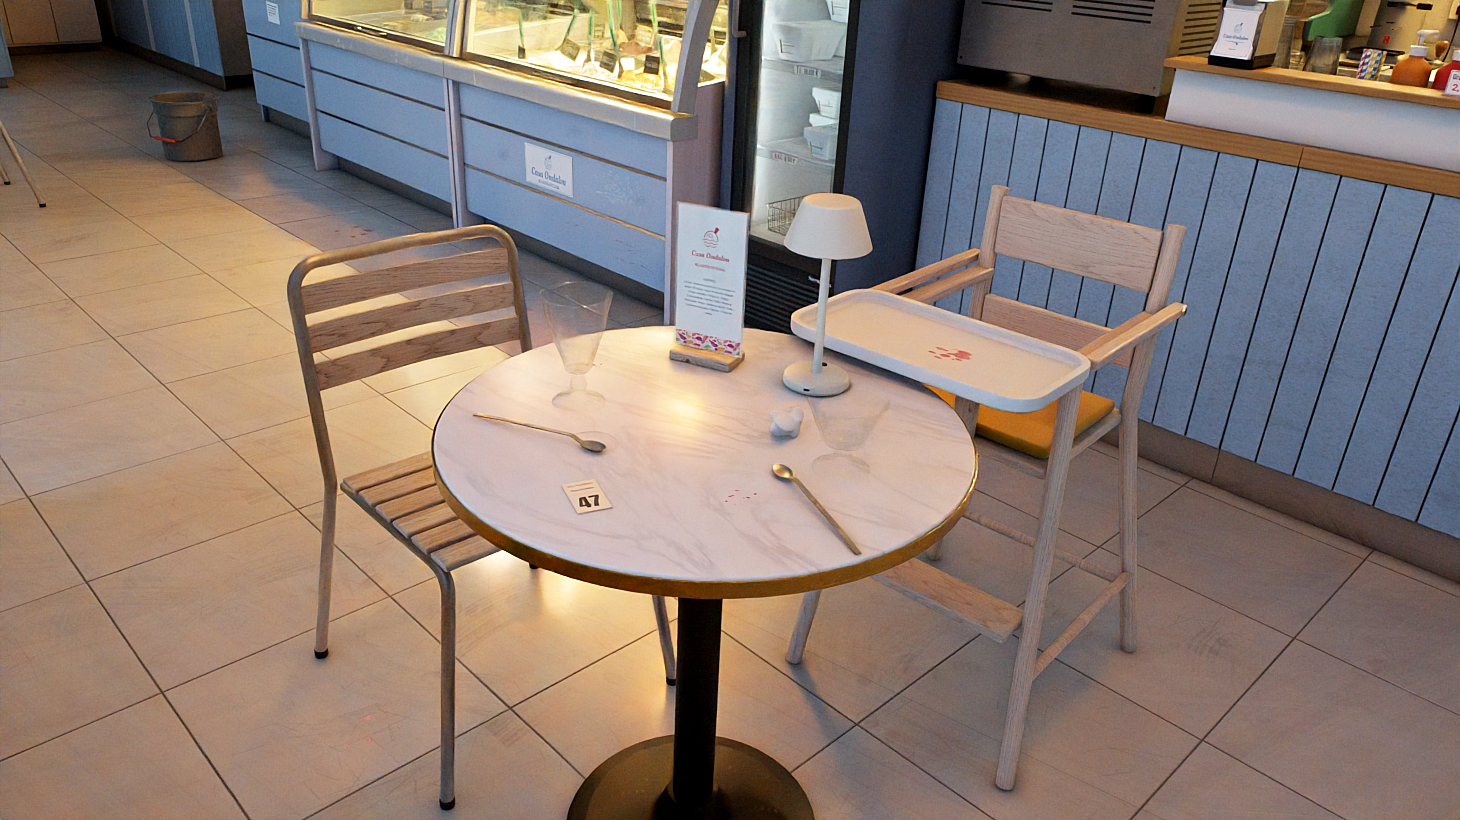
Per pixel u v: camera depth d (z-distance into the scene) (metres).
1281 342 2.580
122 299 3.667
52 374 3.110
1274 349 2.597
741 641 2.143
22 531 2.379
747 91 3.295
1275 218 2.510
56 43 8.197
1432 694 2.091
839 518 1.185
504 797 1.750
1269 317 2.584
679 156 3.398
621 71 3.821
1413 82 2.355
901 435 1.376
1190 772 1.871
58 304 3.602
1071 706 2.013
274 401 3.016
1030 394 1.462
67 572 2.250
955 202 3.145
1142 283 1.806
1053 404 1.857
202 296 3.727
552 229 4.036
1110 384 2.944
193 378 3.127
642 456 1.294
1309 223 2.460
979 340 1.635
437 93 4.366
